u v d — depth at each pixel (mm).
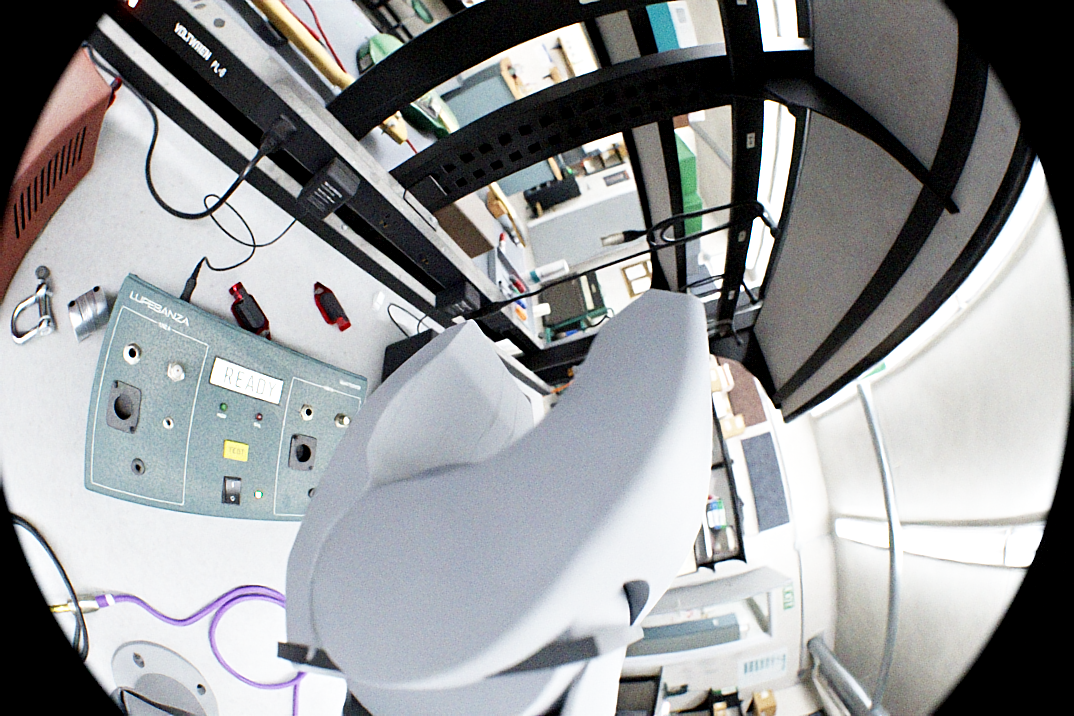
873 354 293
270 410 207
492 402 127
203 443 149
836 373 412
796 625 1913
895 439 1268
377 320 456
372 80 275
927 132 84
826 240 349
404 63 265
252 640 140
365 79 271
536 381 941
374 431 80
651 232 417
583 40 2459
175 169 167
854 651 1079
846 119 163
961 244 96
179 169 172
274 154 394
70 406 62
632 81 261
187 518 145
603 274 4719
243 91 158
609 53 439
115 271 115
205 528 157
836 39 122
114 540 68
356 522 57
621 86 267
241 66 135
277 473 203
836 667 1015
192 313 149
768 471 2801
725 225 406
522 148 336
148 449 107
